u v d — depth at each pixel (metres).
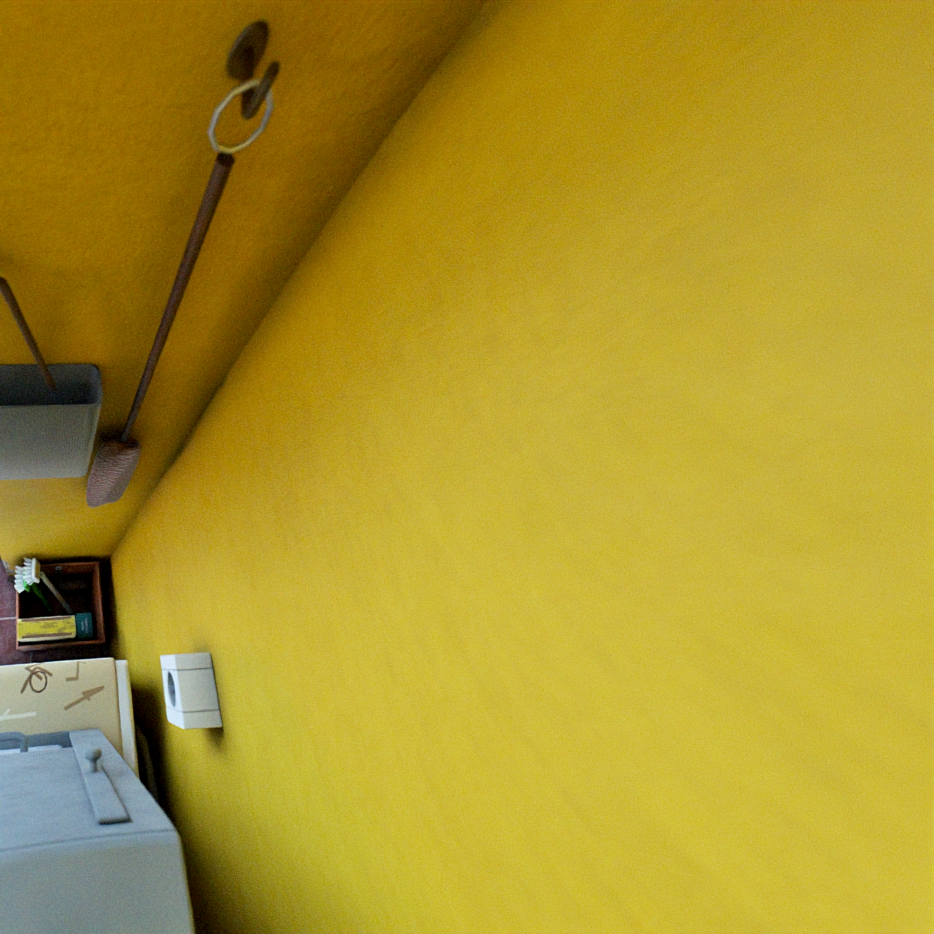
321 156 0.314
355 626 0.338
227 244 0.367
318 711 0.390
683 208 0.205
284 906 0.491
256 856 0.534
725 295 0.196
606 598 0.215
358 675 0.340
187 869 0.798
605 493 0.211
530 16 0.258
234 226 0.352
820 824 0.200
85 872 0.323
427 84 0.294
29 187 0.313
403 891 0.339
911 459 0.179
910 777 0.189
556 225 0.229
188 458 0.681
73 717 0.841
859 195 0.187
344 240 0.339
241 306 0.433
